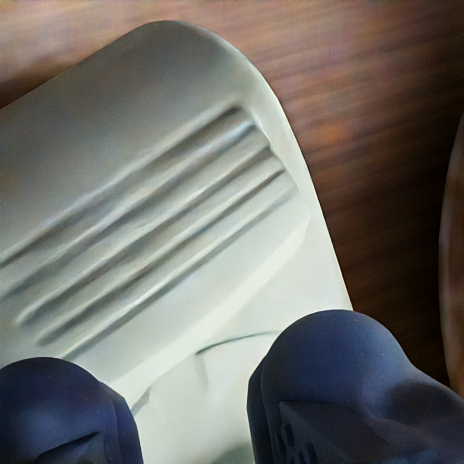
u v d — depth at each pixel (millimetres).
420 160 270
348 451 135
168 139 187
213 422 196
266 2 247
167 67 193
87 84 191
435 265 272
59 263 174
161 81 192
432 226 272
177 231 183
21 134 183
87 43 224
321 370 153
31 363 157
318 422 145
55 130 183
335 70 257
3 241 172
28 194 176
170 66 194
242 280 188
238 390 199
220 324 193
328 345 154
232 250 187
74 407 154
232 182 189
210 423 196
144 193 182
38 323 171
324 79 255
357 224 259
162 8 233
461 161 251
